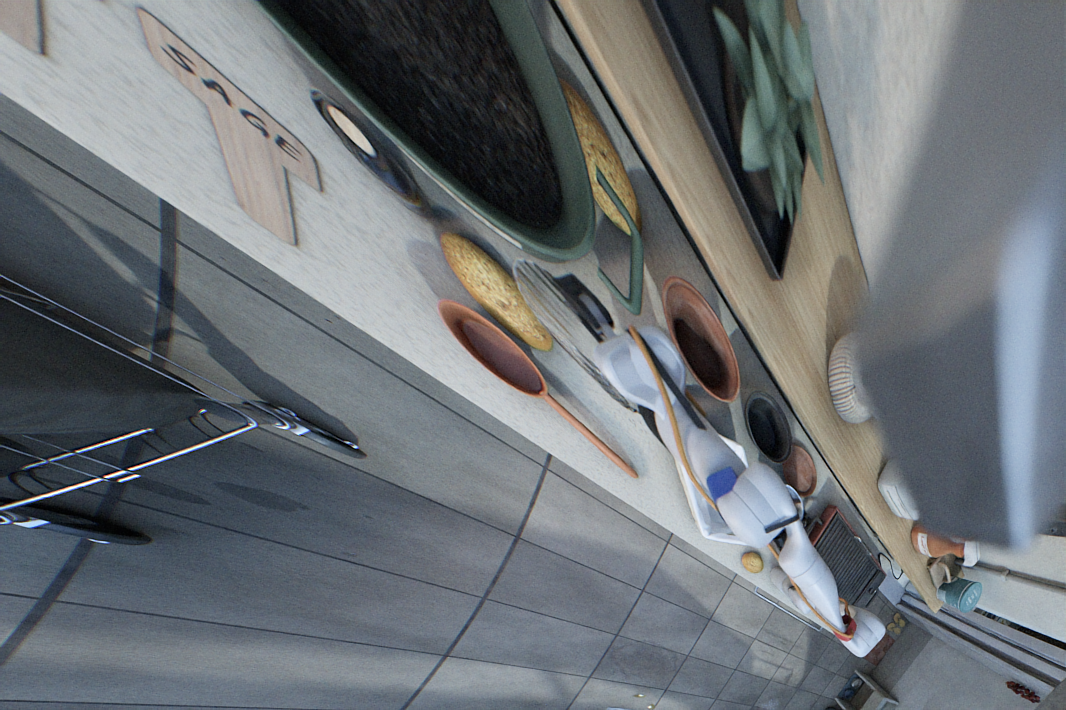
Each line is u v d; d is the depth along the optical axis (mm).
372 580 1188
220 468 1039
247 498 1066
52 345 804
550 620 1404
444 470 1123
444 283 586
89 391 779
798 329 424
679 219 663
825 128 387
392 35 483
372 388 1038
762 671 2230
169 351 968
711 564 1598
